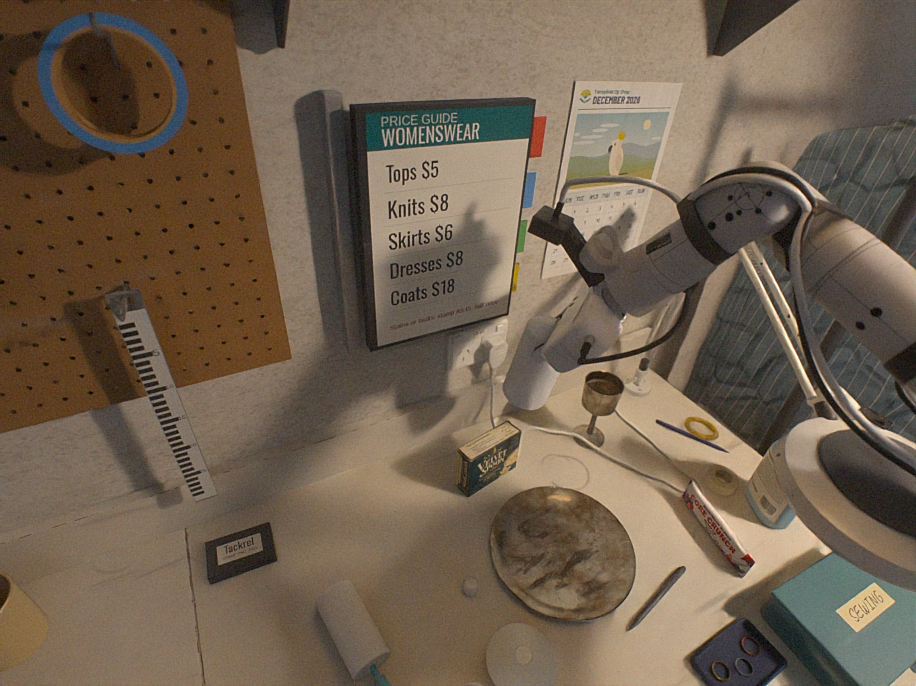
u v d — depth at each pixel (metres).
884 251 0.386
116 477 0.628
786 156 0.972
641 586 0.672
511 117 0.568
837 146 0.785
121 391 0.547
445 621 0.622
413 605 0.637
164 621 0.599
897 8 0.891
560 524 0.745
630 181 0.512
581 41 0.613
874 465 0.444
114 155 0.426
